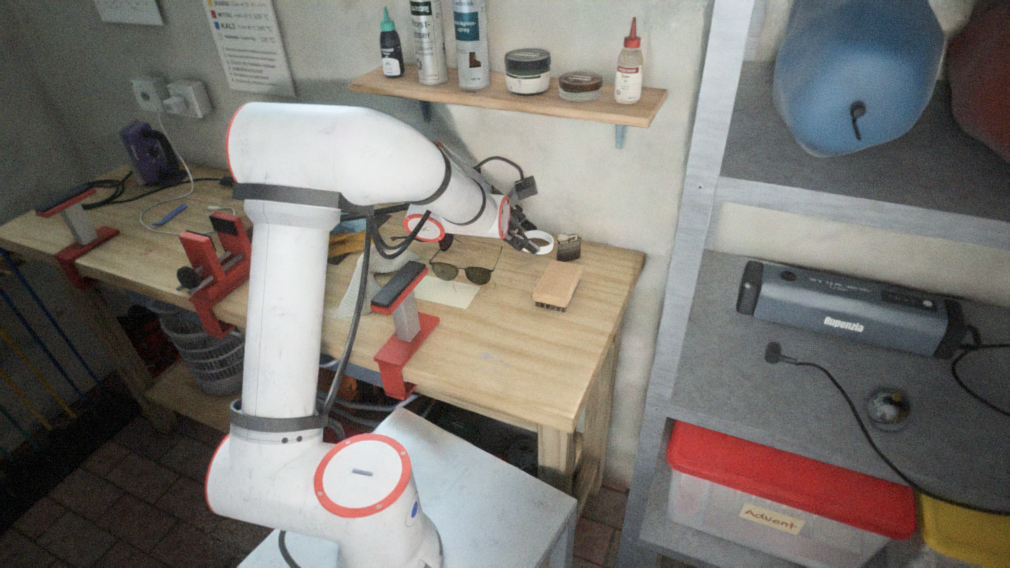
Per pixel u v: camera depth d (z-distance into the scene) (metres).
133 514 1.774
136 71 1.598
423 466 0.933
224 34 1.368
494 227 1.031
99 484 1.865
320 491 0.662
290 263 0.681
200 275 1.164
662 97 0.997
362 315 1.122
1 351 1.893
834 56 0.546
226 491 0.697
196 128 1.639
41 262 1.955
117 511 1.784
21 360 1.961
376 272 1.215
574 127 1.156
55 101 1.842
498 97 1.025
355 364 1.184
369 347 1.049
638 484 1.012
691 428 1.055
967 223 0.551
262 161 0.660
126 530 1.732
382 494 0.656
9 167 1.796
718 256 1.160
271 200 0.658
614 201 1.223
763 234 1.130
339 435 0.762
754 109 0.775
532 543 0.823
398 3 1.152
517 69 0.991
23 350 1.958
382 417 1.776
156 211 1.492
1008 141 0.552
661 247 1.242
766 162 0.649
